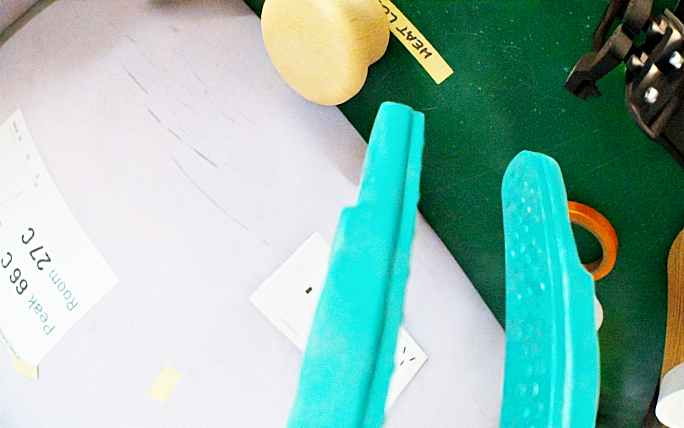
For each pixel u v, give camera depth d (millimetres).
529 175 73
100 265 209
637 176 141
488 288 345
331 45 177
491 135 210
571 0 109
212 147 261
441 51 191
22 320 169
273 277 261
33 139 190
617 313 213
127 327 214
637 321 197
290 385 263
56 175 200
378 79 250
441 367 334
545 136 178
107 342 205
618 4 67
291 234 282
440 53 192
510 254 73
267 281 259
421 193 318
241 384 246
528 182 73
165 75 248
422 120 72
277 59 224
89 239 207
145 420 206
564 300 53
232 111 271
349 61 180
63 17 200
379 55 220
